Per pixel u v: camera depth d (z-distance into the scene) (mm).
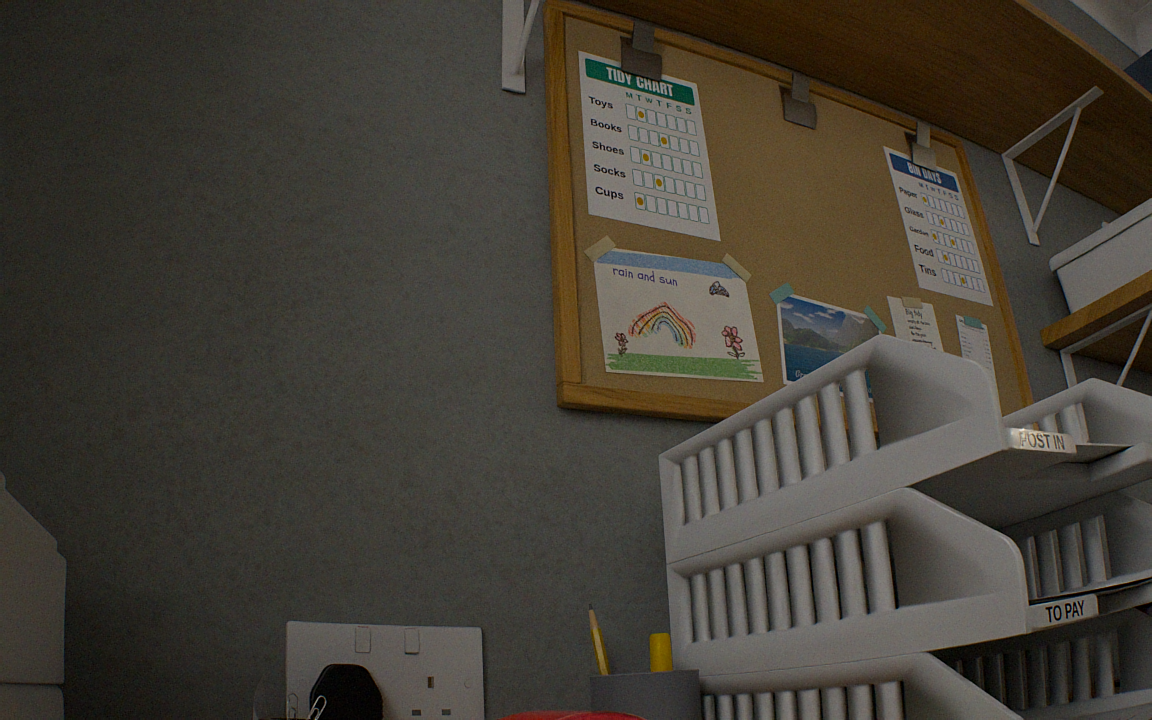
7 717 271
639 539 691
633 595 670
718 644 575
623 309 754
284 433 602
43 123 595
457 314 698
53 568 402
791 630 504
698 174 859
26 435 514
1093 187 1271
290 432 604
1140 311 936
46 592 381
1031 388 1005
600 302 747
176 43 677
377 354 656
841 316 871
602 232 778
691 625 619
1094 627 525
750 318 814
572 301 729
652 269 785
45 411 527
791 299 848
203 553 545
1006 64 991
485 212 747
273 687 531
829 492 493
